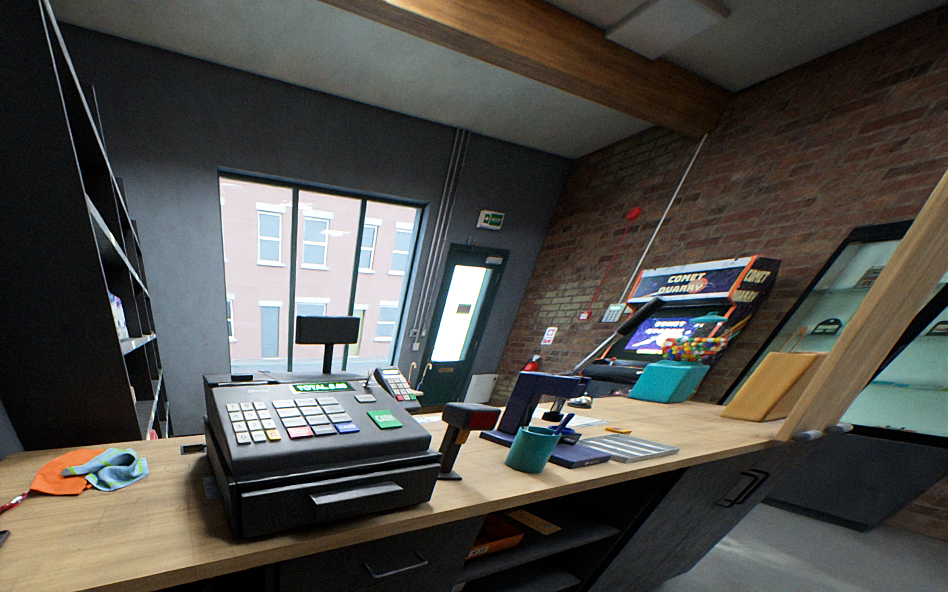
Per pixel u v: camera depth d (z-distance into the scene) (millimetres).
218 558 427
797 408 874
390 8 1577
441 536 605
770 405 1078
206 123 2311
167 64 2111
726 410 1167
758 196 2372
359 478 460
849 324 791
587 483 672
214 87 2234
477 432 971
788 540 1931
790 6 1769
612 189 3115
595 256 3309
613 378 2764
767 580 1616
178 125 2269
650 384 1416
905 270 738
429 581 681
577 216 3402
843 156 2063
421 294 3527
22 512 529
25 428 850
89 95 1077
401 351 3835
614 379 2770
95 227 834
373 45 2034
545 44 1850
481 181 3154
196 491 603
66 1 1777
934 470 1771
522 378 828
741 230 2461
